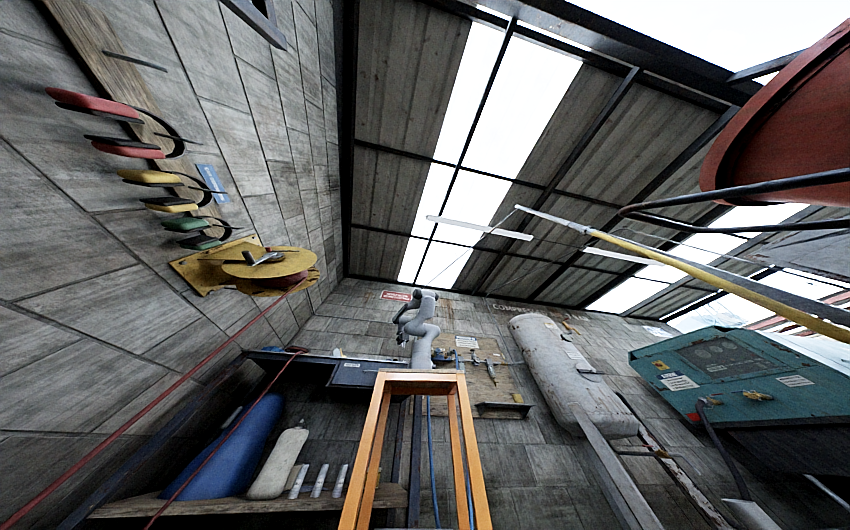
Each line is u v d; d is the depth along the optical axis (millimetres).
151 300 640
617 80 1512
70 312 484
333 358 1125
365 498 615
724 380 1527
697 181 2040
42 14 356
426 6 1269
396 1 1238
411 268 2870
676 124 1687
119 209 517
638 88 1546
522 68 1448
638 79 1462
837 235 916
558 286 3169
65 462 551
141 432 726
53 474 535
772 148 291
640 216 486
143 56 482
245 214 897
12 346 421
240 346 1117
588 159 1881
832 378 1177
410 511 679
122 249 542
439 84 1525
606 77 1482
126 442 689
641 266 2677
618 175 1989
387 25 1322
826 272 916
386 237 2494
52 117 392
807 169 275
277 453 778
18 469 475
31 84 364
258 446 869
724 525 887
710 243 2576
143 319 634
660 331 3335
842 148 243
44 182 404
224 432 868
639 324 3410
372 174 1984
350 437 1206
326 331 1881
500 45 1331
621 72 1434
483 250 2584
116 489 608
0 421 432
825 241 939
